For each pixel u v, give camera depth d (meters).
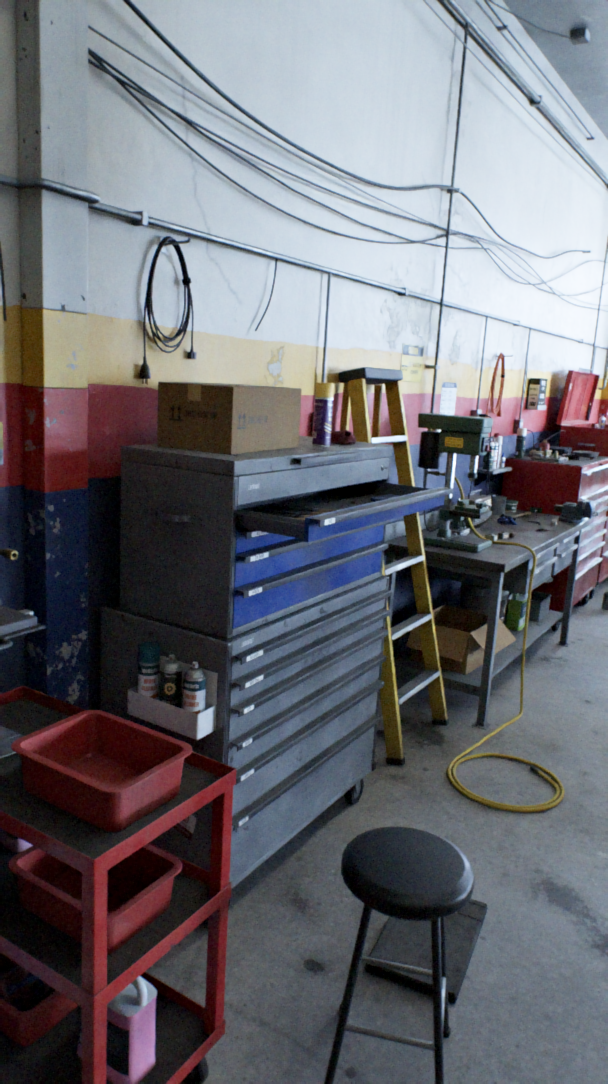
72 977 1.605
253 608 2.362
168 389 2.393
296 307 3.250
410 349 4.221
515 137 5.034
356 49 3.321
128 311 2.467
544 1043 2.151
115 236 2.375
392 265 3.901
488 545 4.240
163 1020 1.988
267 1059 2.050
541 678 4.857
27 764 1.700
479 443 4.069
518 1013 2.249
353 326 3.671
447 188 4.156
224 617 2.269
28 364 2.151
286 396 2.558
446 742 3.918
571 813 3.328
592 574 6.392
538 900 2.750
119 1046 1.768
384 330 3.939
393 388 3.866
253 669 2.380
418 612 4.032
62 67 2.021
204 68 2.580
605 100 5.972
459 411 4.970
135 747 1.829
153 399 2.624
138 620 2.427
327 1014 2.206
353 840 2.003
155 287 2.550
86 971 1.520
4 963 1.986
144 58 2.360
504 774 3.629
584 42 4.885
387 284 3.822
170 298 2.616
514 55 4.802
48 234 2.066
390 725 3.634
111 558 2.577
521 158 5.186
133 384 2.536
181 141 2.509
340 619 2.814
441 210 4.277
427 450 4.230
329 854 2.945
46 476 2.187
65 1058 1.863
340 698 2.916
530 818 3.271
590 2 4.480
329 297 3.383
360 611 2.942
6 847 2.018
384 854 1.938
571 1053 2.124
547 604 5.411
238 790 2.417
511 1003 2.284
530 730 4.111
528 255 5.615
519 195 5.265
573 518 5.210
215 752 2.331
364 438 3.562
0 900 1.820
